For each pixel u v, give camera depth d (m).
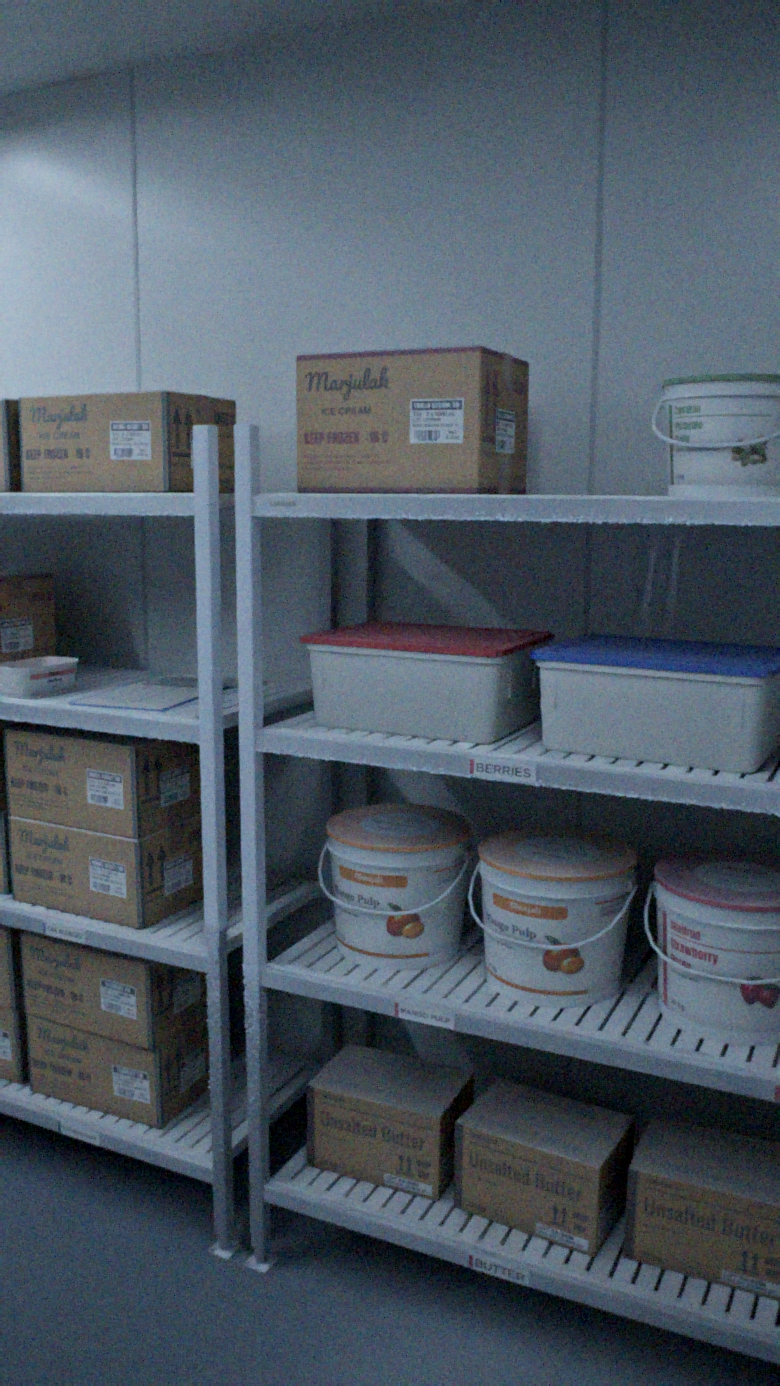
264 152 2.474
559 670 1.890
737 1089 1.791
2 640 2.539
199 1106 2.566
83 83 2.657
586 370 2.234
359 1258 2.332
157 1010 2.412
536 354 2.274
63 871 2.436
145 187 2.625
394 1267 2.305
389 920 2.145
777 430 1.732
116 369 2.741
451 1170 2.266
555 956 1.987
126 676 2.691
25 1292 2.214
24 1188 2.556
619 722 1.858
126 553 2.814
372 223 2.387
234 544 2.667
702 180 2.082
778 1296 1.924
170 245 2.619
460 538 2.410
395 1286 2.248
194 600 2.743
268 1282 2.256
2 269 2.853
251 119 2.475
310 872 2.715
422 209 2.333
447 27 2.249
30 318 2.836
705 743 1.794
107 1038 2.476
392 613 2.510
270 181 2.478
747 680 1.733
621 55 2.109
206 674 2.122
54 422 2.280
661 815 2.307
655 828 2.317
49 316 2.808
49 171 2.741
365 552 2.458
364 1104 2.244
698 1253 1.977
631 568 2.256
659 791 1.774
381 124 2.343
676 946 1.909
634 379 2.196
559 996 2.006
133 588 2.821
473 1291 2.234
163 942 2.304
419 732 2.027
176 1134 2.439
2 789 2.522
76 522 2.870
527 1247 2.073
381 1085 2.293
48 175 2.744
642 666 1.808
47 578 2.652
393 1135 2.227
